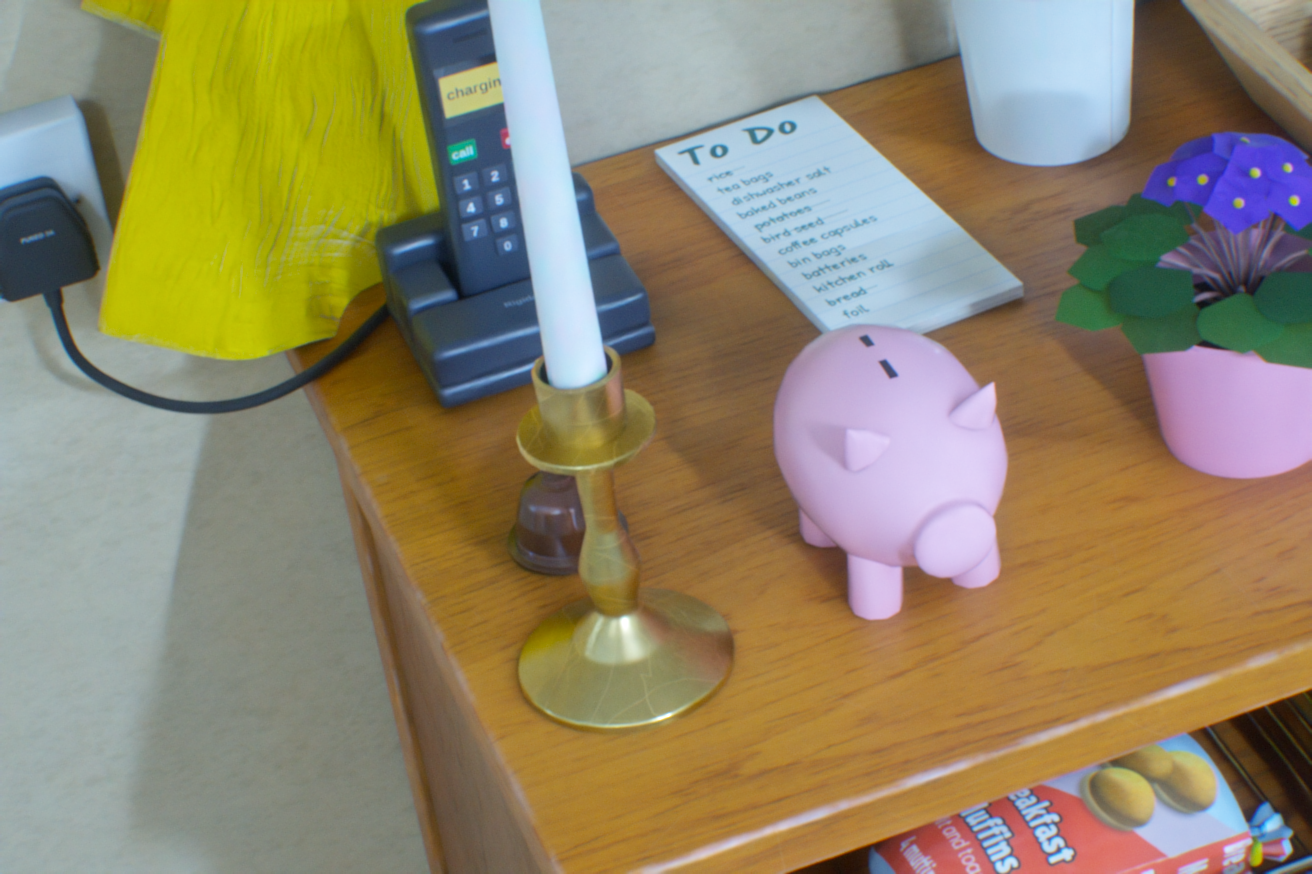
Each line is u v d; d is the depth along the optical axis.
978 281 1.526
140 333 1.528
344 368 1.549
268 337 1.557
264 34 1.503
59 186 1.559
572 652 1.334
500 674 1.353
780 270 1.555
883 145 1.647
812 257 1.560
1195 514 1.377
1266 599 1.327
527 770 1.303
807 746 1.293
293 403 1.701
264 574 1.750
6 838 1.784
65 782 1.778
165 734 1.783
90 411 1.663
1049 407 1.451
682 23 1.660
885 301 1.522
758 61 1.686
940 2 1.703
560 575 1.400
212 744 1.797
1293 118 1.552
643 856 1.254
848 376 1.323
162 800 1.806
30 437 1.659
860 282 1.538
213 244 1.527
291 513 1.736
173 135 1.496
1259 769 1.576
